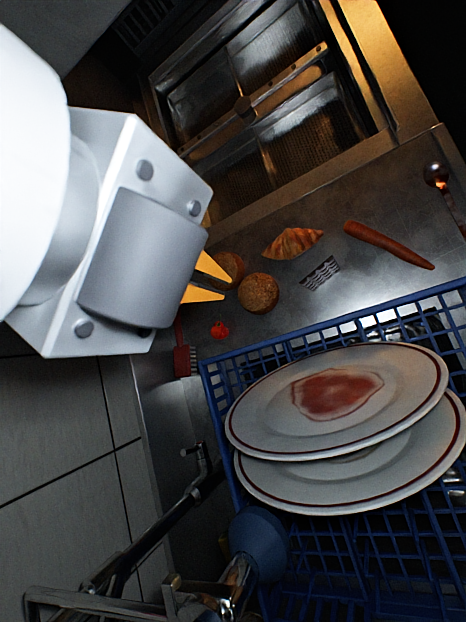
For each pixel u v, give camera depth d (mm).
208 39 768
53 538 396
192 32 759
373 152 538
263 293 566
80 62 687
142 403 587
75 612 313
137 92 847
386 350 441
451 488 449
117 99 780
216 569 608
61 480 429
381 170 528
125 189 78
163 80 838
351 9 570
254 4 721
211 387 577
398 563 515
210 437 671
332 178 571
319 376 473
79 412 488
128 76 866
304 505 274
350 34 563
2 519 357
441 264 479
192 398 700
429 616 431
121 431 545
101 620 301
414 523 435
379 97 538
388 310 512
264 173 750
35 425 424
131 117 75
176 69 819
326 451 264
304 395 427
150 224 79
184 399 705
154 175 87
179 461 621
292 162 716
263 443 328
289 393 458
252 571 229
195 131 864
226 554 600
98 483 475
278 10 740
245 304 586
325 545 611
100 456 495
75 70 659
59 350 84
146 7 844
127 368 602
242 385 639
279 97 706
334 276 558
